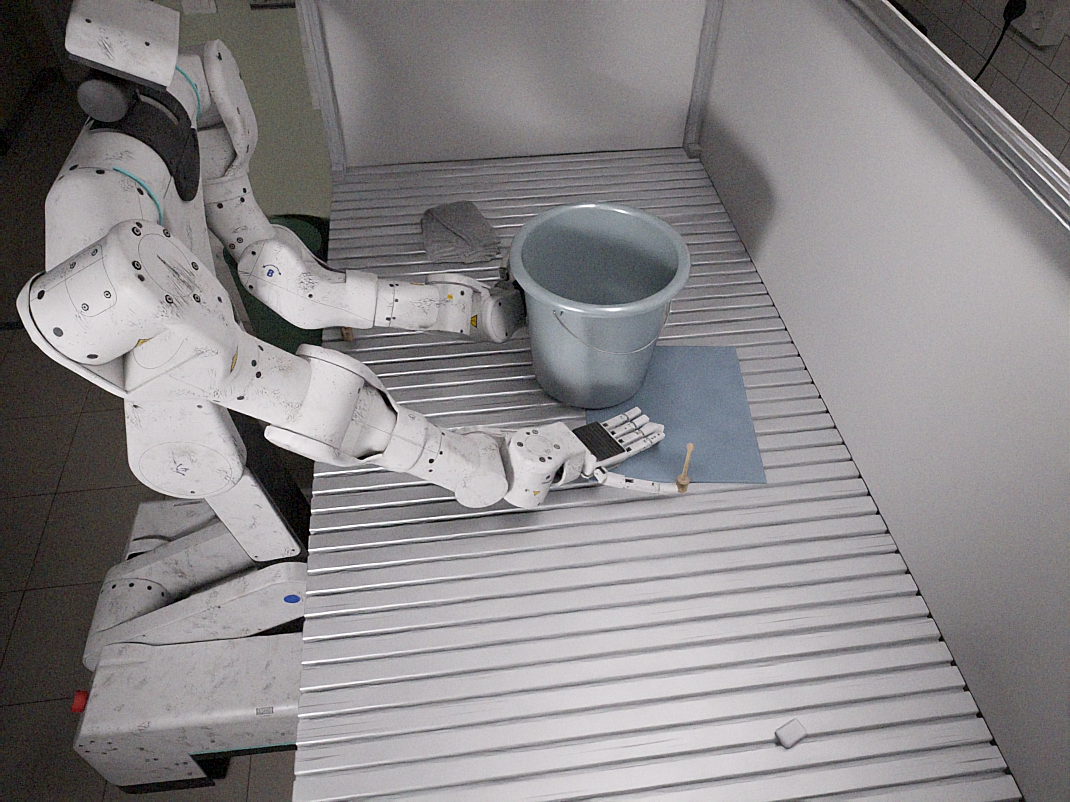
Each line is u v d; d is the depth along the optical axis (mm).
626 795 996
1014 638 980
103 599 1615
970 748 1039
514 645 1116
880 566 1207
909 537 1195
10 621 1974
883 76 1154
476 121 1898
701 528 1250
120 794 1708
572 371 1331
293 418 934
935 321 1084
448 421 1393
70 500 2221
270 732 1510
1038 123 1810
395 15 1697
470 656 1104
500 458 1173
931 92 999
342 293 1230
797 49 1413
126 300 733
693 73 1881
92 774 1735
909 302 1141
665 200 1858
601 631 1141
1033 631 945
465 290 1304
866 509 1277
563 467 1203
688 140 1975
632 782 995
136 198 797
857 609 1159
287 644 1544
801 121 1423
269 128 2255
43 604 2007
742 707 1060
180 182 893
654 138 1993
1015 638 978
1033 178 841
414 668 1091
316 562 1201
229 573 1672
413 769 1003
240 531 1374
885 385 1224
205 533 1596
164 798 1704
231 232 1156
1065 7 1671
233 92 1079
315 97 2119
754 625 1140
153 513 1744
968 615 1068
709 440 1367
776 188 1553
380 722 1041
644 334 1284
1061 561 891
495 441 1197
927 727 1045
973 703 1067
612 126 1954
